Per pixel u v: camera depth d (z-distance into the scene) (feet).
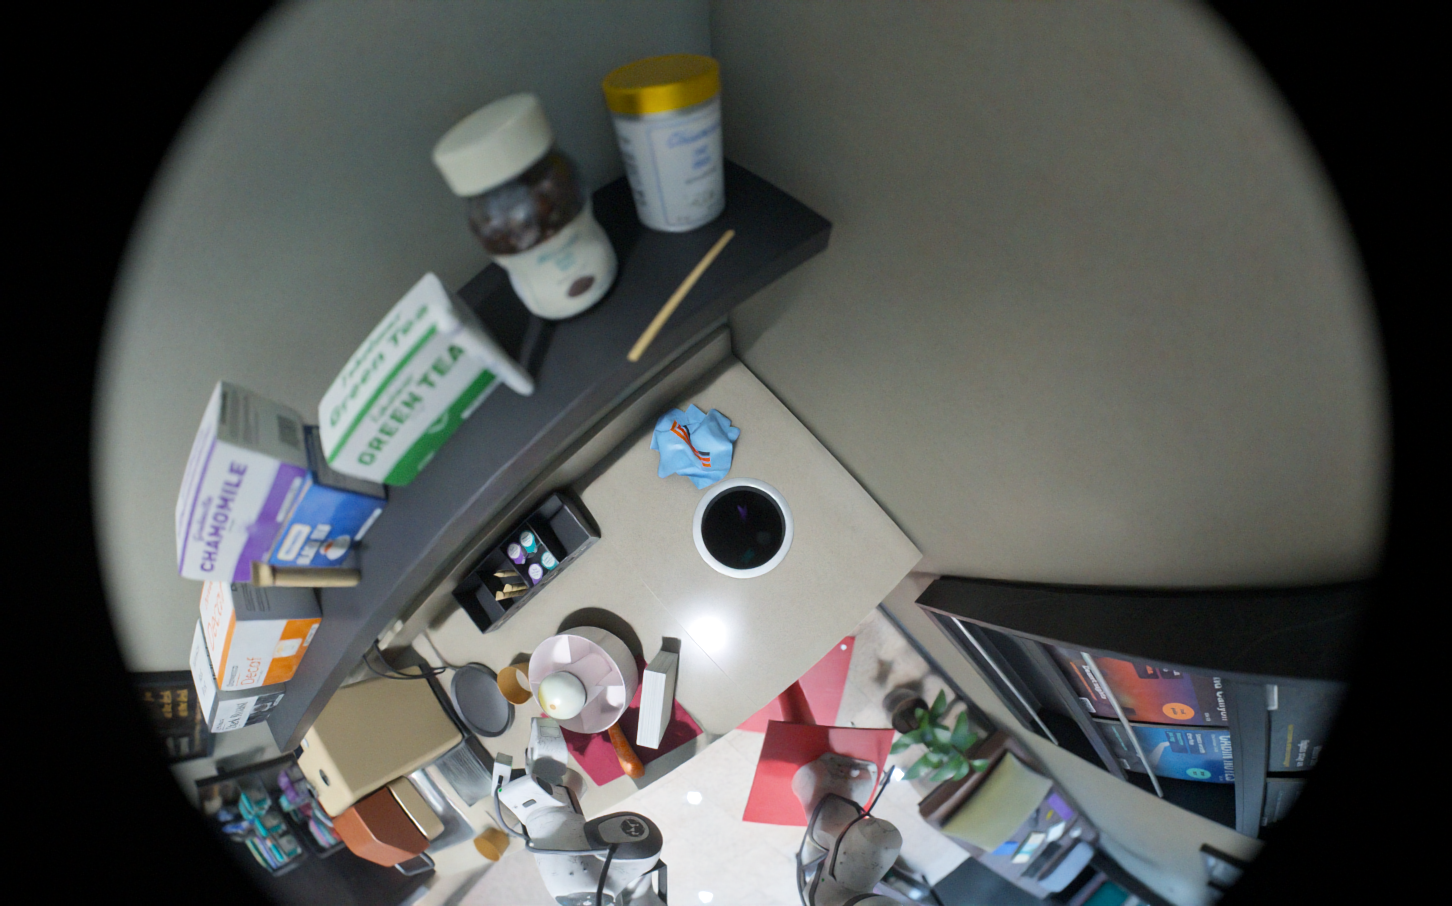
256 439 0.326
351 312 0.607
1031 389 0.829
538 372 0.783
